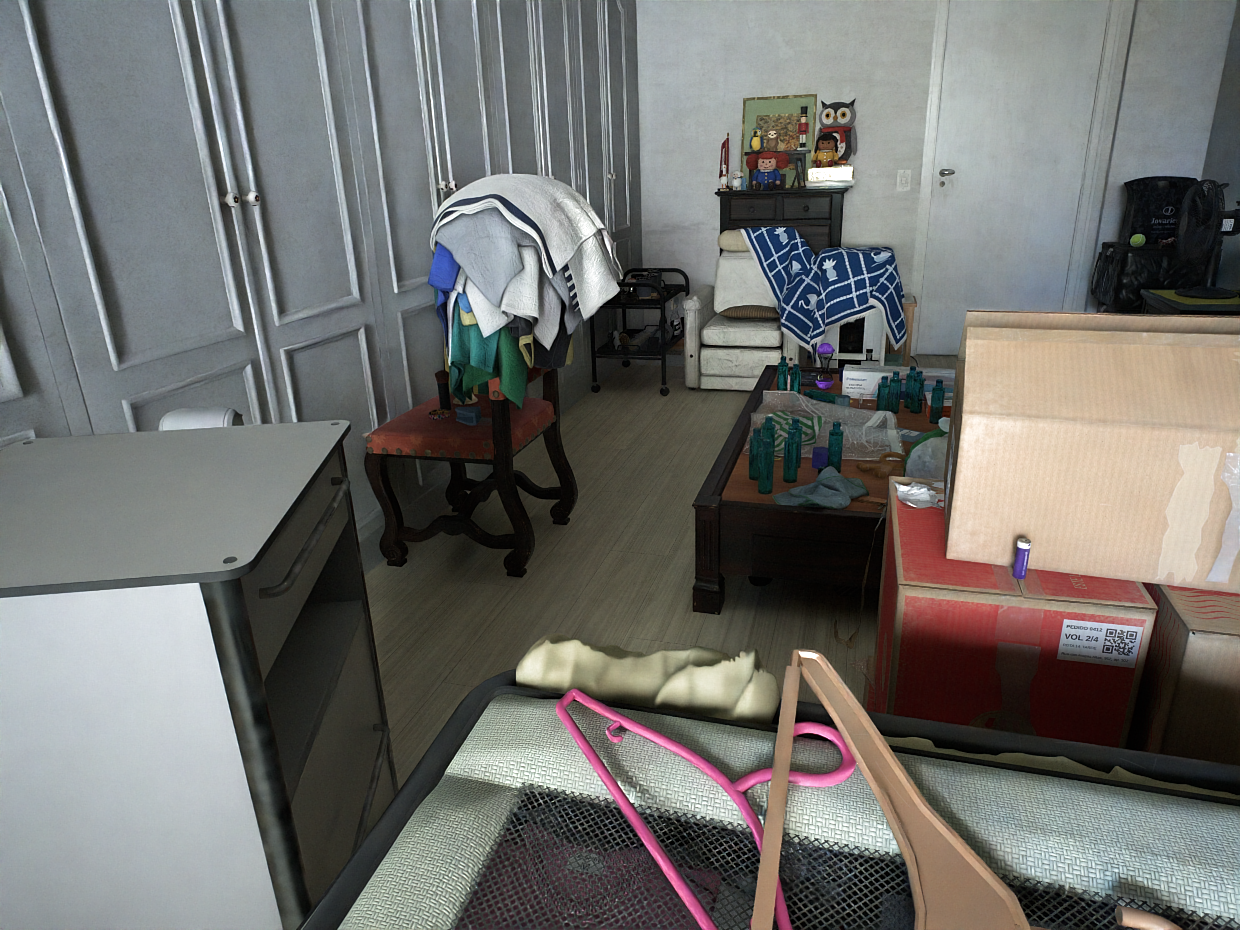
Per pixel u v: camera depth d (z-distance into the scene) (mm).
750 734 605
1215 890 471
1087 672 943
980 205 4760
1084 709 960
